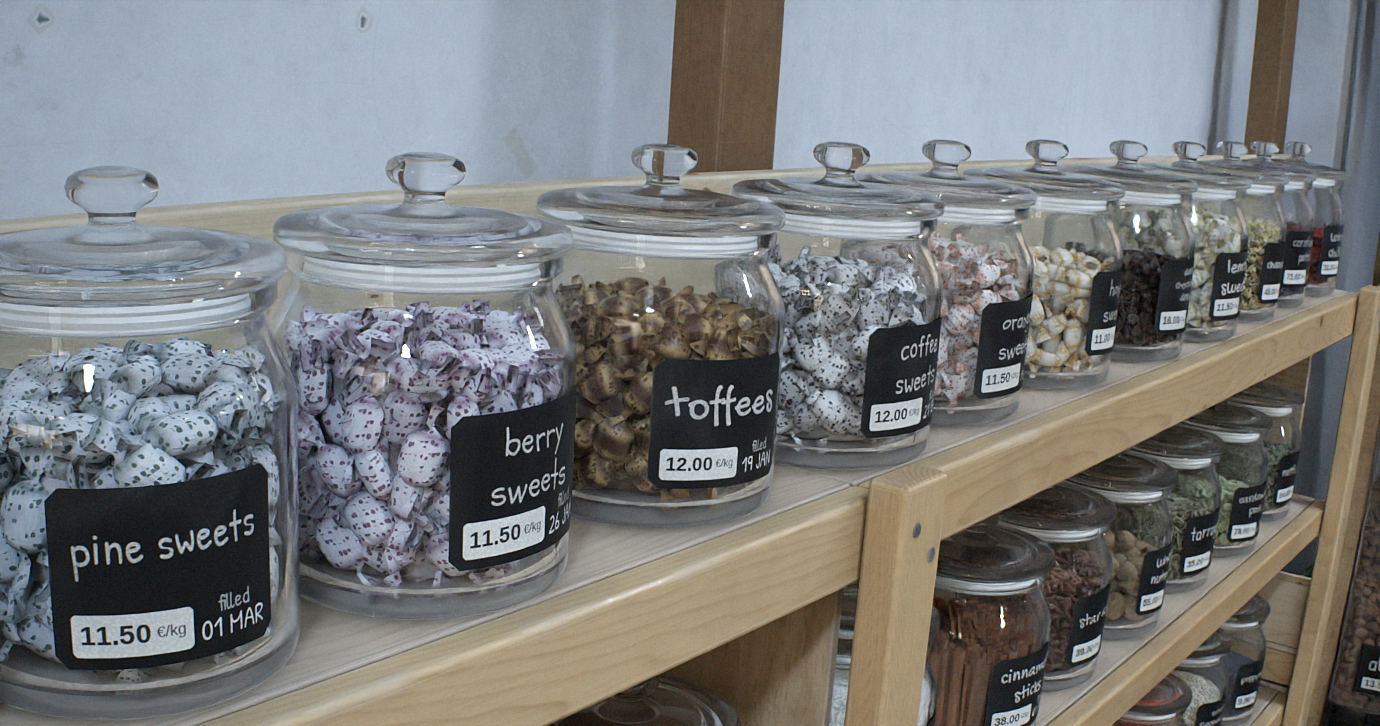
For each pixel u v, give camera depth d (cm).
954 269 88.3
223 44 76.2
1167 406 110.5
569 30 97.5
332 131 83.4
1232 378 124.0
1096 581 114.1
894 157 135.2
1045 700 112.6
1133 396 103.6
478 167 93.5
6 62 66.2
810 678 80.0
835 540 72.3
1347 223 250.3
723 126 95.6
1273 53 197.0
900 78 133.4
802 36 119.6
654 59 105.2
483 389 54.2
